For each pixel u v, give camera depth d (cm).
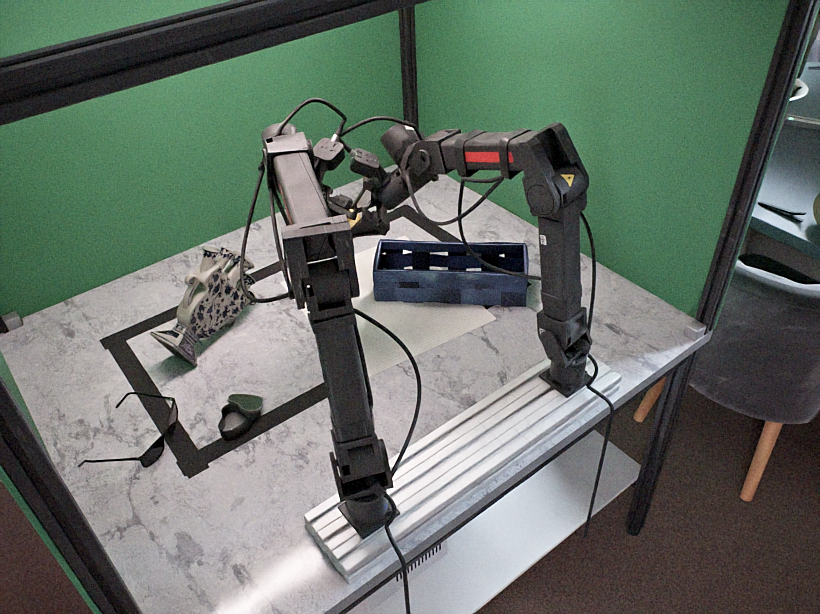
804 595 172.2
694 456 205.3
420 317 147.2
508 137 105.9
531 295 151.2
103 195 150.6
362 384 96.5
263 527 110.4
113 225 155.4
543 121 153.7
